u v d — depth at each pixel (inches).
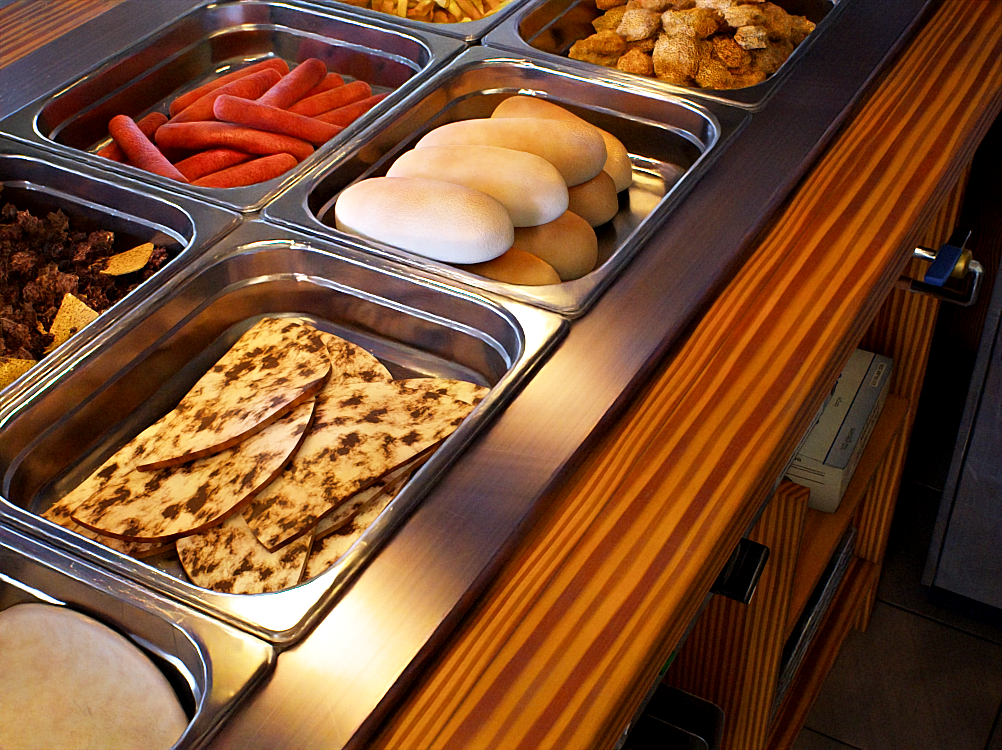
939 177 45.06
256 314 41.68
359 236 41.51
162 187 43.38
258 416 36.28
